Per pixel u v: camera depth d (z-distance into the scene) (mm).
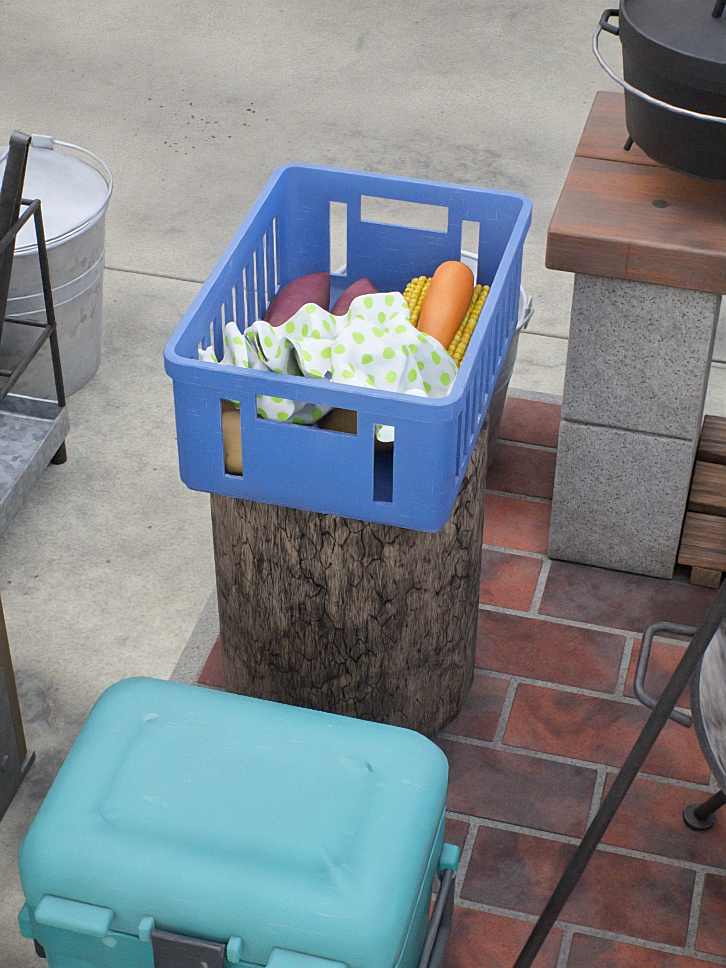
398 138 2904
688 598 2016
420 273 1763
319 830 1386
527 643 1956
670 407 1888
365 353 1495
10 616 2000
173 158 2845
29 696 1902
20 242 2136
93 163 2830
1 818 1766
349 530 1601
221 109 2980
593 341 1861
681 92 1694
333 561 1624
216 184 2779
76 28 3227
